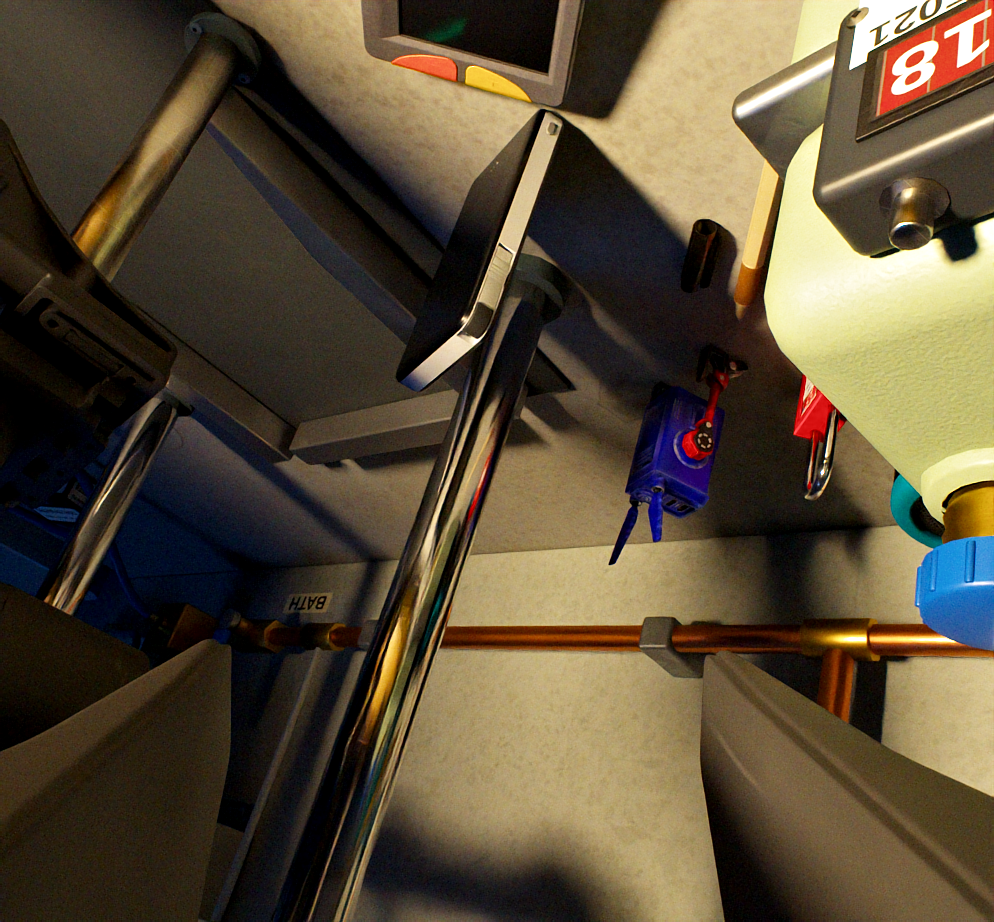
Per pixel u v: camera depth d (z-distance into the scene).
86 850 0.062
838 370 0.231
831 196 0.198
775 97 0.260
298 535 0.964
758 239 0.446
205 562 1.122
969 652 0.522
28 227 0.338
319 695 0.901
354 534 0.920
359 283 0.528
